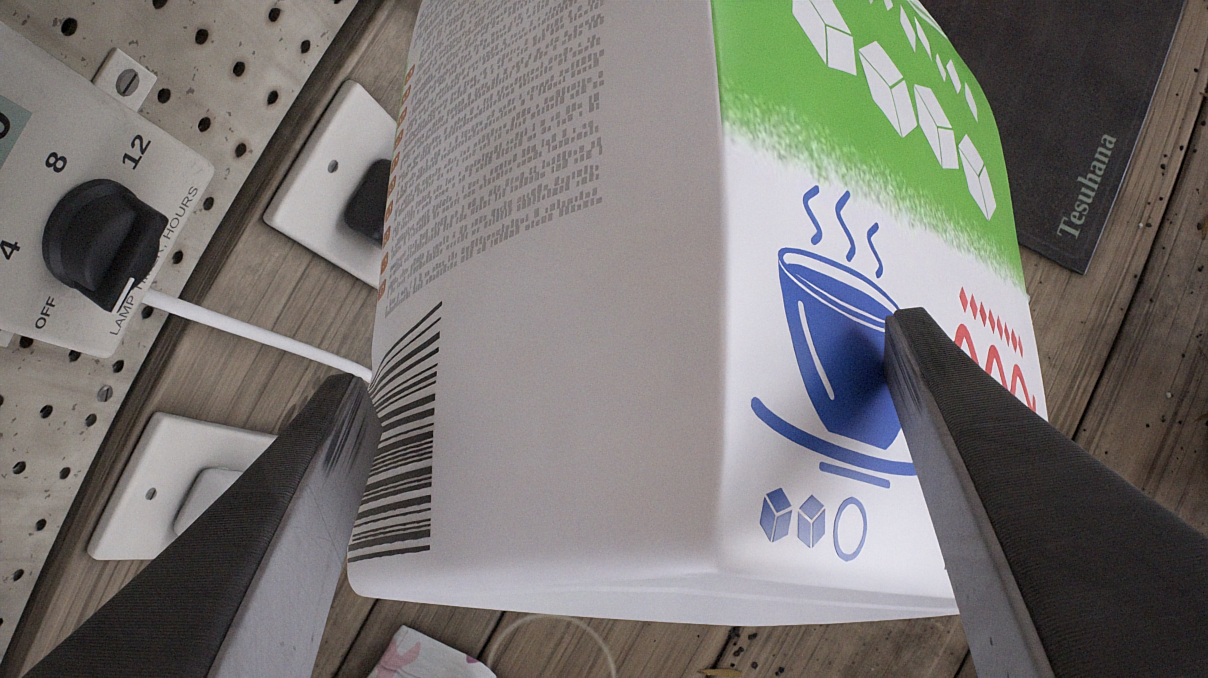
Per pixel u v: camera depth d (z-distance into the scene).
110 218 0.222
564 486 0.089
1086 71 0.450
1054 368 0.425
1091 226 0.432
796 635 0.422
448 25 0.142
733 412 0.082
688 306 0.087
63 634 0.338
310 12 0.330
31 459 0.298
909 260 0.116
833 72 0.113
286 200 0.344
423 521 0.106
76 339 0.248
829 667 0.415
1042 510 0.067
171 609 0.073
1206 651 0.052
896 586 0.101
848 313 0.100
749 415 0.084
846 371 0.097
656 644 0.434
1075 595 0.059
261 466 0.091
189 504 0.362
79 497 0.333
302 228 0.360
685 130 0.095
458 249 0.115
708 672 0.425
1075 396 0.420
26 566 0.316
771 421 0.086
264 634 0.075
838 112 0.111
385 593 0.114
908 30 0.142
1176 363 0.412
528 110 0.112
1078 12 0.458
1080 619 0.057
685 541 0.079
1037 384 0.151
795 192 0.100
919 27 0.149
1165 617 0.055
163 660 0.067
